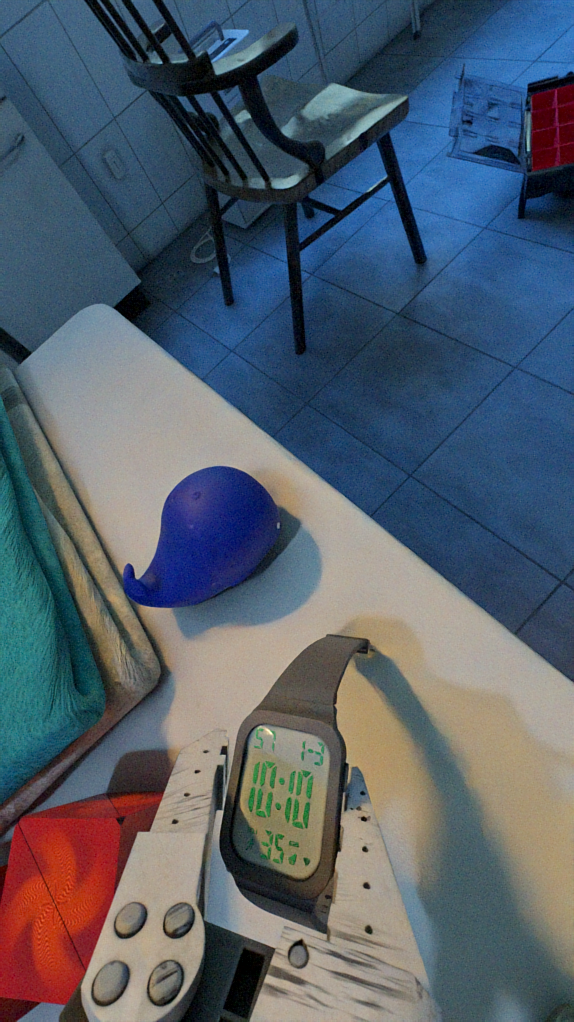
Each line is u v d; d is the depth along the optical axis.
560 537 0.901
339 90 1.107
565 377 1.043
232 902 0.205
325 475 1.151
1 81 1.300
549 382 1.053
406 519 1.027
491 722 0.201
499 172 1.410
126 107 1.528
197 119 1.177
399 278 1.361
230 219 1.774
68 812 0.198
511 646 0.212
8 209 1.251
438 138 1.589
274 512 0.247
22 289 1.389
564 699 0.196
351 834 0.118
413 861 0.190
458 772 0.198
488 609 0.890
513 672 0.207
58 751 0.211
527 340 1.119
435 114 1.656
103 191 1.631
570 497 0.927
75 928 0.168
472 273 1.272
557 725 0.193
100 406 0.396
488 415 1.069
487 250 1.289
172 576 0.250
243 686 0.246
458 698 0.210
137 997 0.073
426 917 0.181
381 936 0.092
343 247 1.511
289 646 0.247
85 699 0.220
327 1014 0.074
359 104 1.057
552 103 1.310
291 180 0.990
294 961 0.082
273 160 1.083
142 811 0.192
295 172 1.000
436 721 0.209
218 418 0.340
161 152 1.677
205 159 1.119
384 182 1.131
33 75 1.335
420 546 0.989
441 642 0.222
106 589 0.287
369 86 1.901
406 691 0.218
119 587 0.292
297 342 1.329
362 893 0.101
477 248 1.306
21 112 1.366
